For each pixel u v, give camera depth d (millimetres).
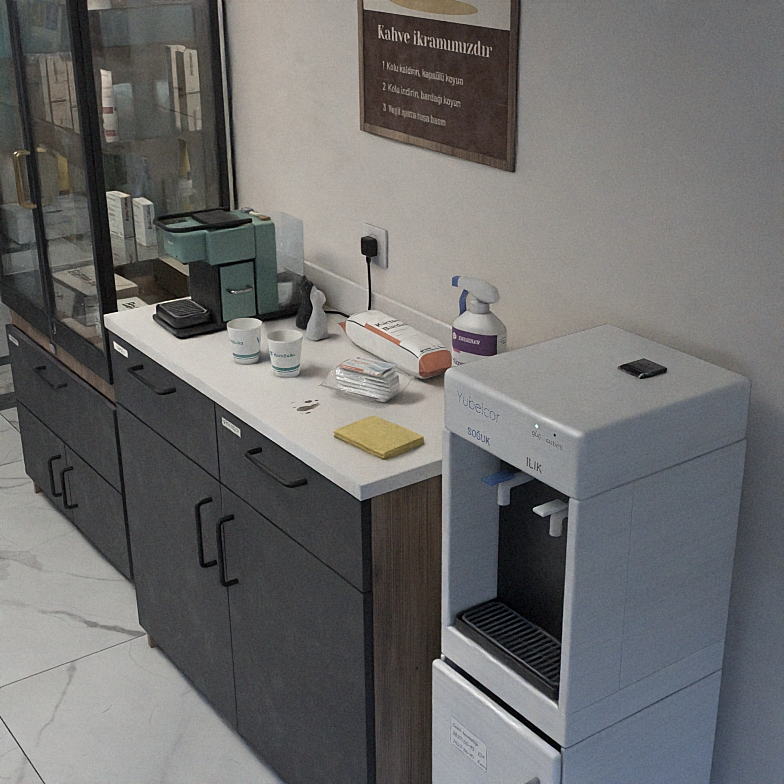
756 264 1855
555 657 1973
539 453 1751
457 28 2290
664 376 1857
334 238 2828
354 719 2273
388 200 2614
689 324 1995
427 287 2571
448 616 2057
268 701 2583
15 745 2836
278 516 2336
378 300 2690
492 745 1997
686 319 1997
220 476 2514
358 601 2153
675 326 2021
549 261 2238
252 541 2460
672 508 1834
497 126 2262
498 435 1821
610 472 1725
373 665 2203
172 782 2716
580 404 1764
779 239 1810
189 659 2912
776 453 1909
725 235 1891
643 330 2083
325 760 2419
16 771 2754
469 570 2049
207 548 2661
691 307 1982
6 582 3482
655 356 1932
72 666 3113
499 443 1824
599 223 2110
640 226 2033
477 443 1870
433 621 2254
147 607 3071
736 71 1803
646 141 1978
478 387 1838
